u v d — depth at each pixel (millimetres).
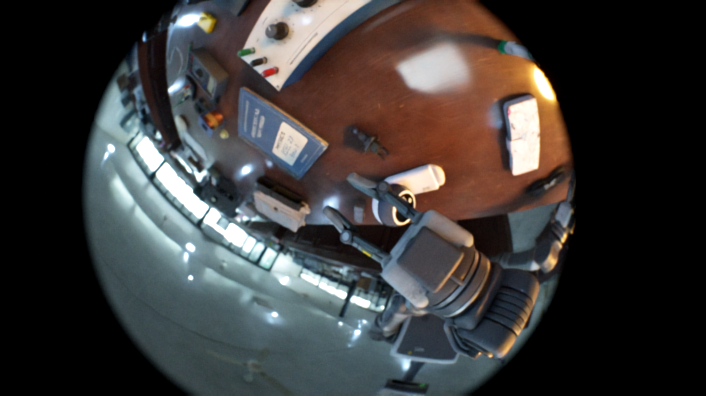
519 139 81
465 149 183
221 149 586
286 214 659
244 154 529
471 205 260
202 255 3840
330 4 60
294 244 2777
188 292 1544
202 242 4654
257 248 10847
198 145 684
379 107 211
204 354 527
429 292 71
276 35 96
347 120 259
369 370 1433
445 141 197
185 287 1600
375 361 1864
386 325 338
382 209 277
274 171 538
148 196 2873
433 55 101
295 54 128
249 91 261
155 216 2704
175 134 1674
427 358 201
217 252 5058
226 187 1174
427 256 71
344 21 82
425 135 210
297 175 468
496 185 181
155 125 980
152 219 2437
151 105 658
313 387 758
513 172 123
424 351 231
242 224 7096
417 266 72
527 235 728
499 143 127
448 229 83
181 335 531
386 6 61
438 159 231
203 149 695
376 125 242
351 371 1370
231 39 144
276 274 11638
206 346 690
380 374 1254
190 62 159
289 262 13791
